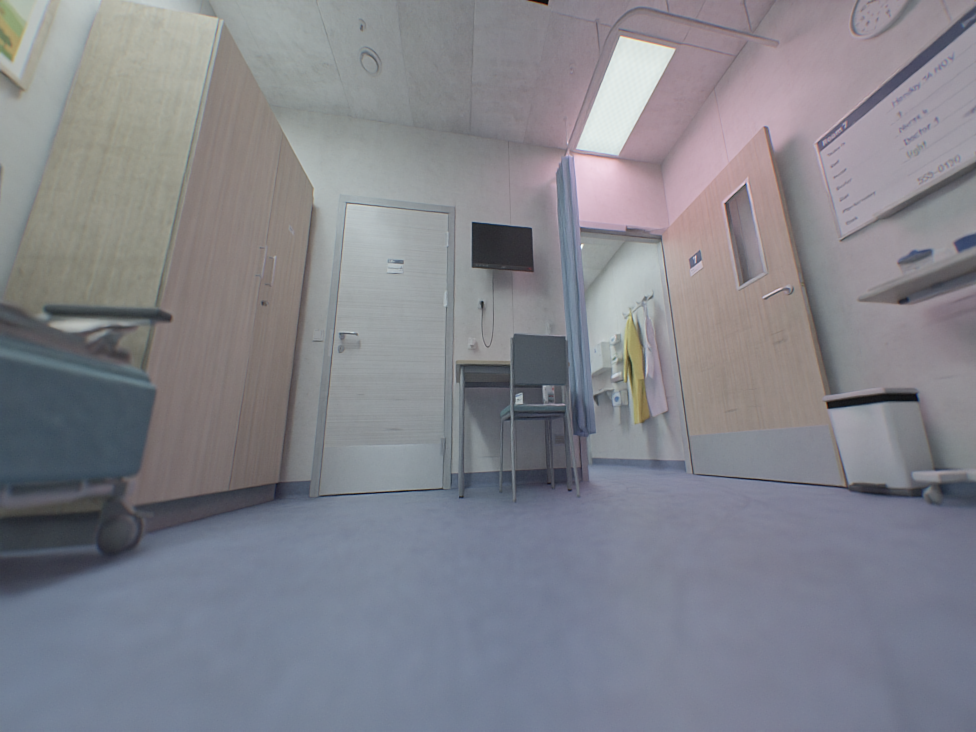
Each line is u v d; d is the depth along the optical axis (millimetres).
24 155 1302
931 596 550
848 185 1886
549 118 3114
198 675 418
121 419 959
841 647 425
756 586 614
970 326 1438
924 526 976
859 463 1620
